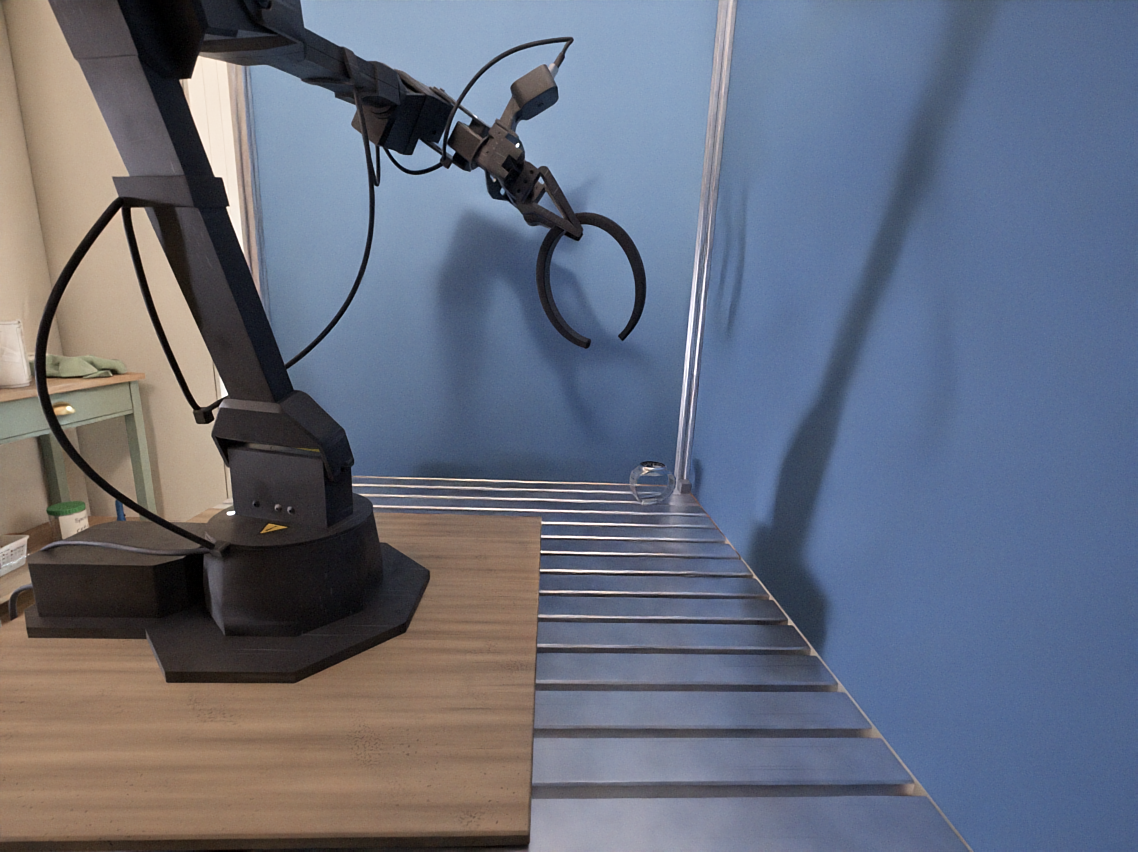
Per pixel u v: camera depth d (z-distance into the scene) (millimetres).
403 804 271
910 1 342
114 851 250
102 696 333
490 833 259
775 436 519
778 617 478
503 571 518
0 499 1847
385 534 589
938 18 316
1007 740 253
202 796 270
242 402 379
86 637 388
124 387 1914
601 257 758
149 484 2050
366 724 321
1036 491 242
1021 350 253
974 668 273
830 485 416
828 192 435
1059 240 236
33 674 349
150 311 343
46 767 282
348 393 783
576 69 701
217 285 330
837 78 427
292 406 380
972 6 290
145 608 400
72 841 246
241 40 335
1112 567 209
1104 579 212
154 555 408
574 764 311
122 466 2179
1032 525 244
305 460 398
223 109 2088
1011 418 257
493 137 577
